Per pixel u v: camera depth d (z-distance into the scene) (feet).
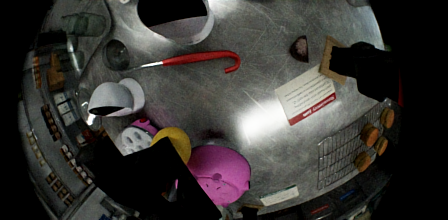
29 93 1.409
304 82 0.720
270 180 1.119
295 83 0.737
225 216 1.228
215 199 0.658
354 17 0.394
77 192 2.466
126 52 0.838
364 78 0.301
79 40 0.853
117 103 0.686
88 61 0.872
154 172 0.215
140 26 0.752
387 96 0.178
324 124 0.801
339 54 0.486
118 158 0.166
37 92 1.854
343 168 0.865
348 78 0.618
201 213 0.244
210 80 0.841
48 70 2.041
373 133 0.519
